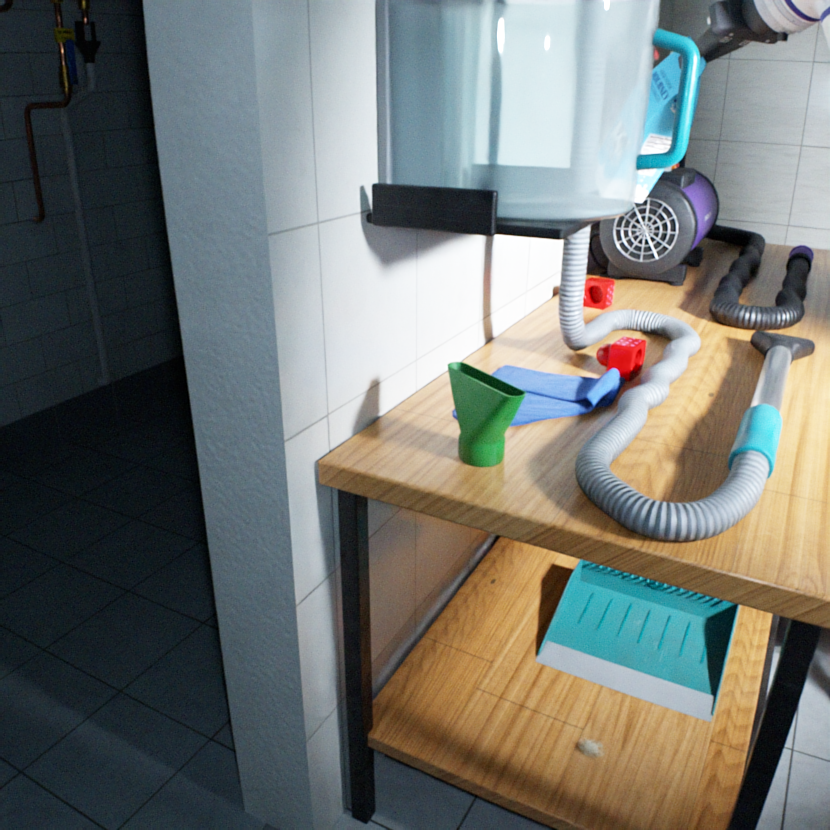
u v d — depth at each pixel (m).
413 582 1.074
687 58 0.673
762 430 0.743
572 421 0.863
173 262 0.708
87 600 1.439
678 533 0.617
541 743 0.926
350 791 1.020
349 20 0.683
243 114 0.610
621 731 0.942
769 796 1.023
